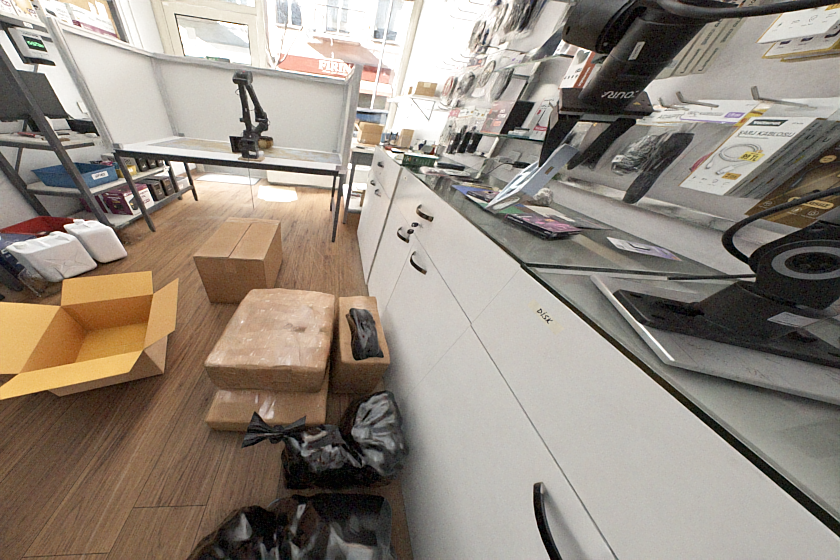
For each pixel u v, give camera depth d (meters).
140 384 1.048
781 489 0.176
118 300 1.173
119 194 2.070
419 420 0.741
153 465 0.827
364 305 1.175
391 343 1.096
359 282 1.857
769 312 0.253
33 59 1.431
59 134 1.727
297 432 0.687
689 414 0.221
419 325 0.822
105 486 0.772
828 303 0.222
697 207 0.546
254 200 3.147
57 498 0.739
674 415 0.230
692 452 0.217
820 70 0.422
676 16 0.257
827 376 0.249
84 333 1.206
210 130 2.443
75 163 1.963
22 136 1.597
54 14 1.475
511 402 0.415
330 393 1.103
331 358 1.260
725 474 0.199
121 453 0.845
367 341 0.911
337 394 1.103
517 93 1.133
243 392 0.929
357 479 0.739
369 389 1.094
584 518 0.293
